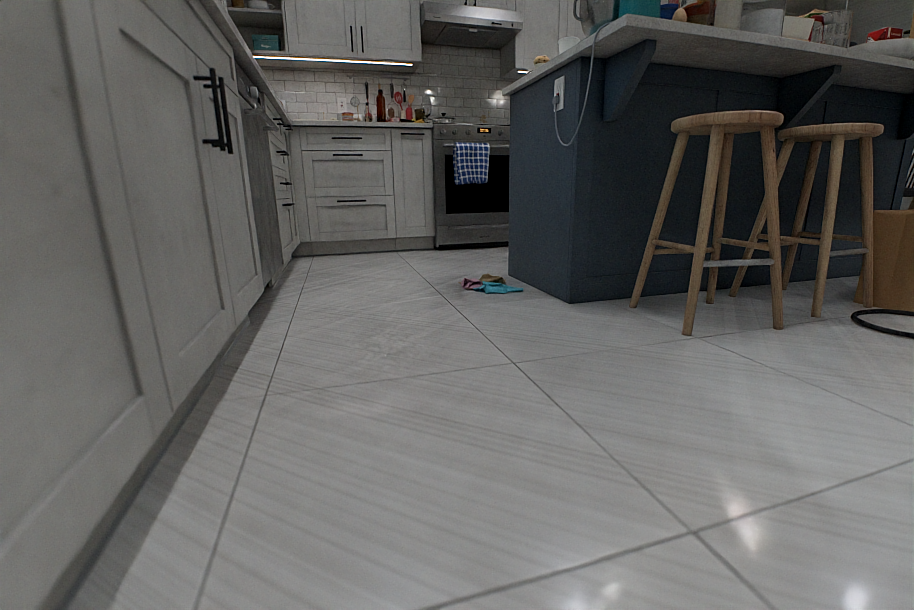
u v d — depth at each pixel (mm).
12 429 332
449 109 3585
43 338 379
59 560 357
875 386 922
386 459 708
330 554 519
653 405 870
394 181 3033
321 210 2953
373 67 3259
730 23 1278
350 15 2927
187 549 525
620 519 567
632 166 1592
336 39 2949
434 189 3112
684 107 1591
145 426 542
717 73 1587
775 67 1537
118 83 542
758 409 842
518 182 2013
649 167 1613
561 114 1582
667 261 1749
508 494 621
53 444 378
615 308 1587
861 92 1815
